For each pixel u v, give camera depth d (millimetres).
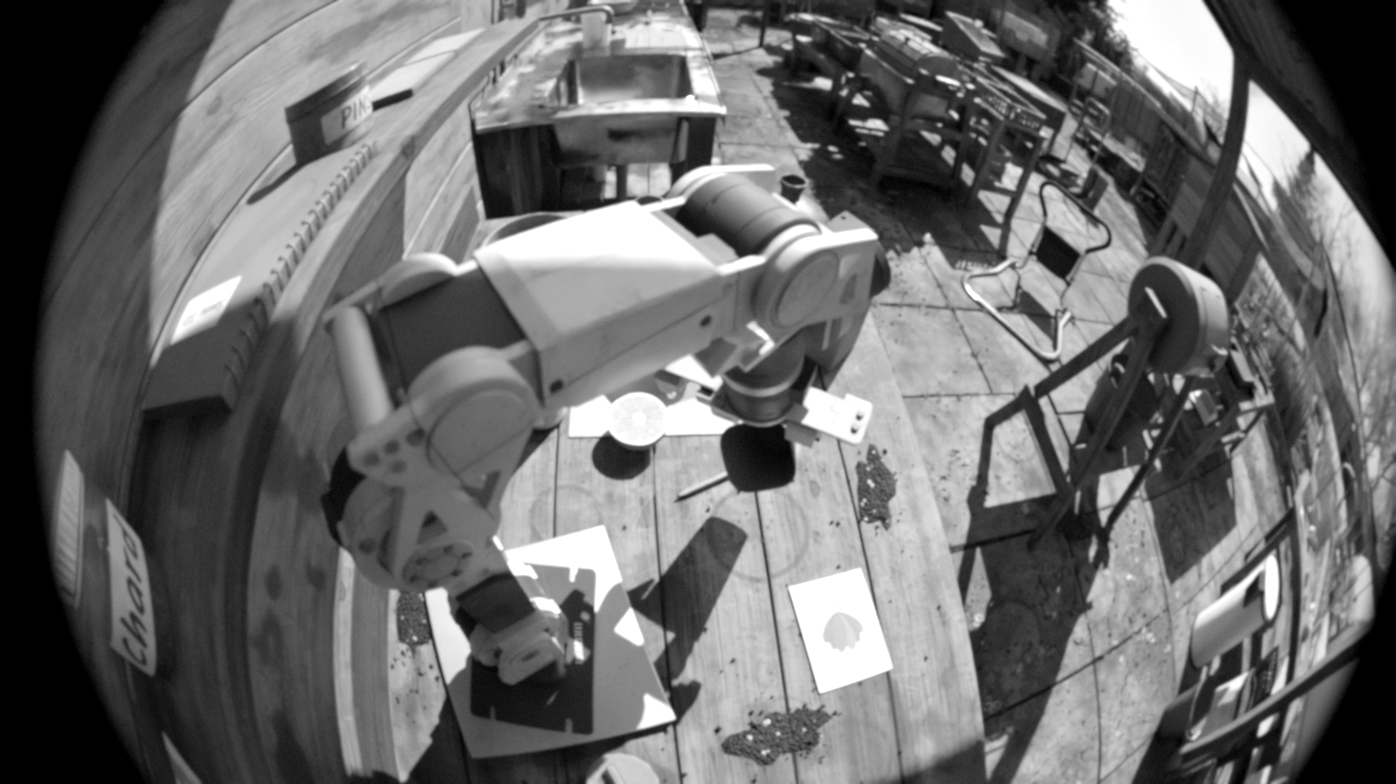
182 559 79
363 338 146
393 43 401
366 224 221
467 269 178
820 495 605
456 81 325
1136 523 1491
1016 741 1027
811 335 331
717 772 407
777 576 543
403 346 149
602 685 439
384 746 331
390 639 436
